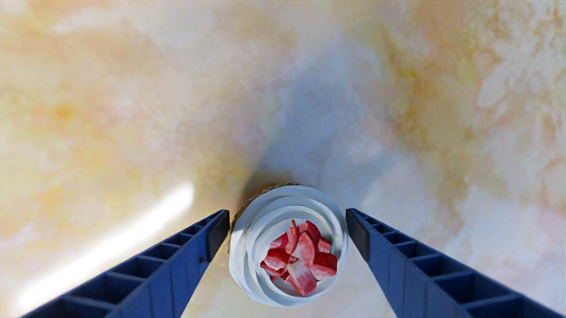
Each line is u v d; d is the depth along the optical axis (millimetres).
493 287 53
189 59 133
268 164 146
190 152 136
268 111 144
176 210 136
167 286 64
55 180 123
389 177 165
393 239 86
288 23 144
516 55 183
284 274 110
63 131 122
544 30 188
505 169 188
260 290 107
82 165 125
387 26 158
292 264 104
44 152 121
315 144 152
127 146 129
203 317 143
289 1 143
